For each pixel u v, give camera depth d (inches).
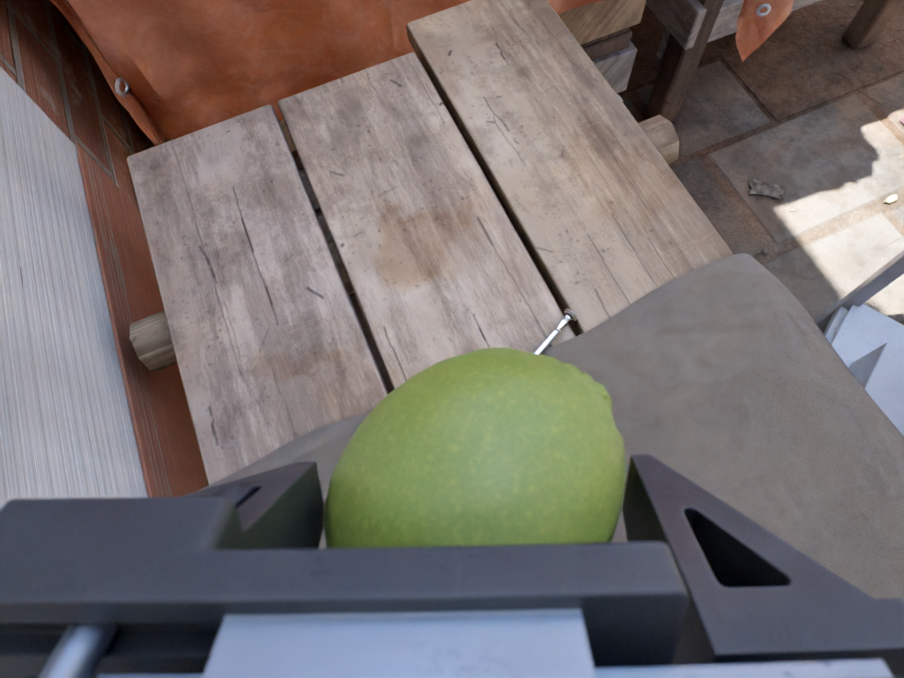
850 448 16.00
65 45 28.03
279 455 17.04
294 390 17.86
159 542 2.81
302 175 39.13
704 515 4.19
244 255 19.83
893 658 3.28
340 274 19.90
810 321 18.17
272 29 26.13
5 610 2.56
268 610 2.55
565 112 21.40
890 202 52.26
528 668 2.32
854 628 3.35
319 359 18.20
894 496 15.47
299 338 18.52
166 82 25.49
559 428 4.23
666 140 22.11
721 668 2.51
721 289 18.17
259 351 18.43
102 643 2.63
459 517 3.89
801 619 3.41
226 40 25.08
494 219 19.84
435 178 20.63
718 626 3.39
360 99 22.26
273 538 3.72
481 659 2.36
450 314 18.57
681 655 3.77
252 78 27.11
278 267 19.57
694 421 16.73
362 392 17.71
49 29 26.73
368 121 21.82
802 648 3.26
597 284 18.64
